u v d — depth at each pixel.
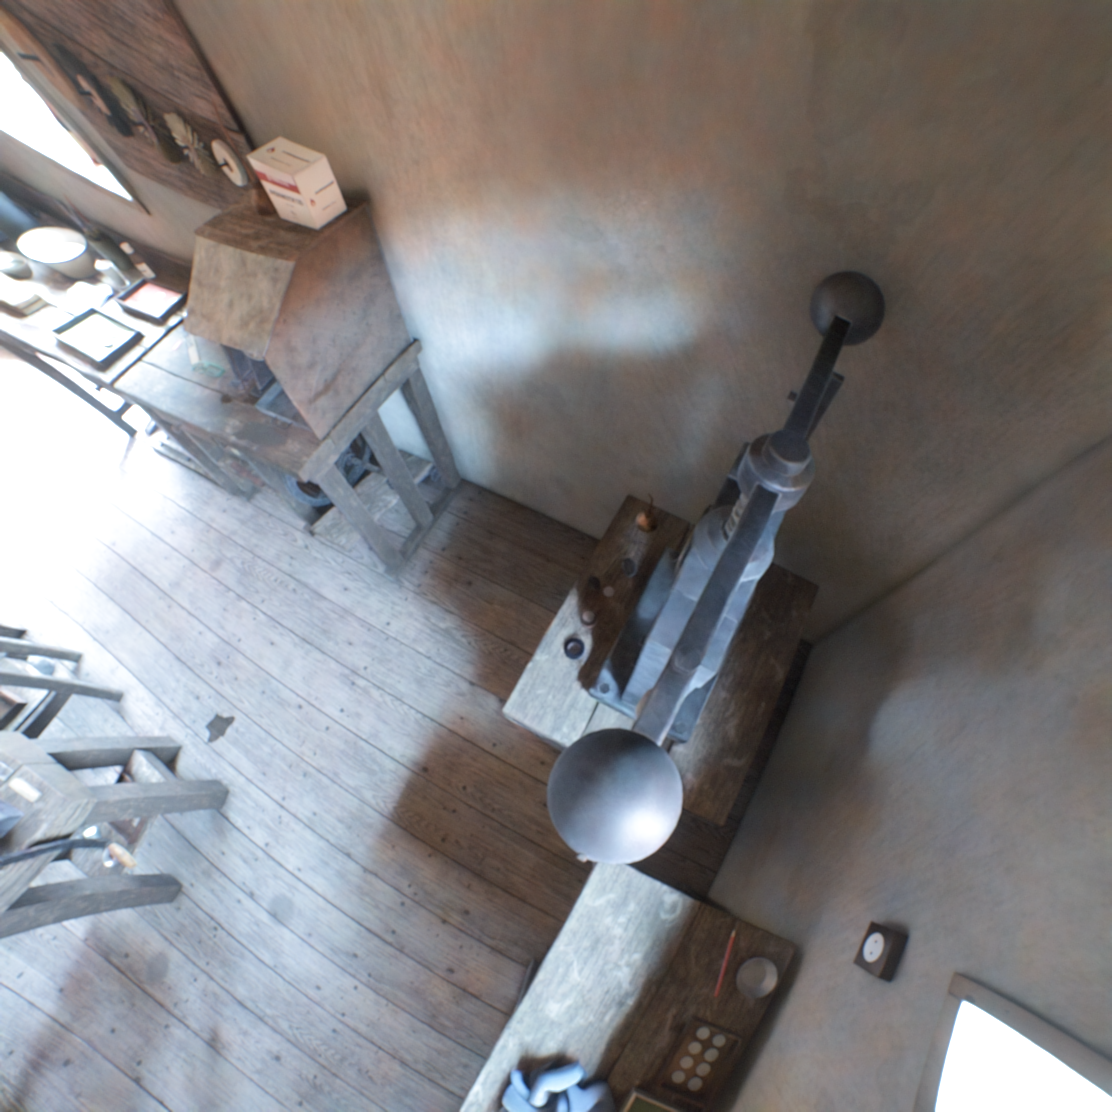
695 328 0.978
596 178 0.741
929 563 1.224
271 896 1.660
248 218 0.925
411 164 0.844
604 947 0.912
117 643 1.971
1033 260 0.554
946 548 1.141
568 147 0.704
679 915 0.932
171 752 1.777
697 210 0.725
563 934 0.919
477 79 0.664
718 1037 0.845
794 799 1.420
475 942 1.643
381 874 1.708
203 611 2.025
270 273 0.890
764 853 1.421
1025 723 0.636
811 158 0.574
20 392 2.505
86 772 1.776
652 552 1.298
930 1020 0.528
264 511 2.190
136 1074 1.443
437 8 0.623
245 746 1.841
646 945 0.913
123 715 1.863
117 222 1.512
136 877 1.475
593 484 1.765
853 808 1.058
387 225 1.025
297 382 1.083
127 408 2.279
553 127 0.682
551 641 1.221
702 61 0.540
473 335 1.315
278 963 1.578
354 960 1.601
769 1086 0.739
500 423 1.683
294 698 1.908
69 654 1.870
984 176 0.515
